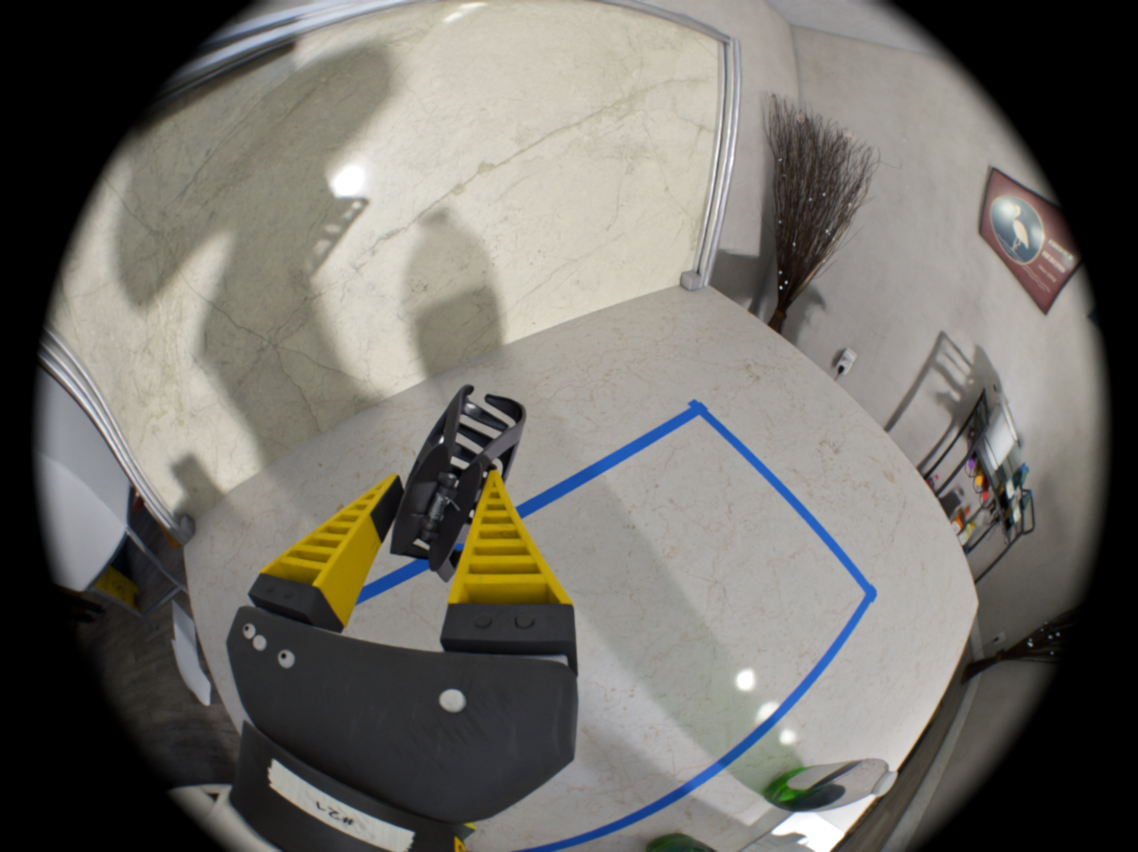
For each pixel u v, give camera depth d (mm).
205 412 364
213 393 363
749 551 464
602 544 475
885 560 430
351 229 384
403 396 629
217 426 398
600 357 694
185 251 168
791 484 529
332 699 52
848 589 412
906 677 272
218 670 241
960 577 353
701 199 704
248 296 331
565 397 630
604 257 694
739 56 327
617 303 811
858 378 1472
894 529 463
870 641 349
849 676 322
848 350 1460
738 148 973
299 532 456
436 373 661
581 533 484
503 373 664
